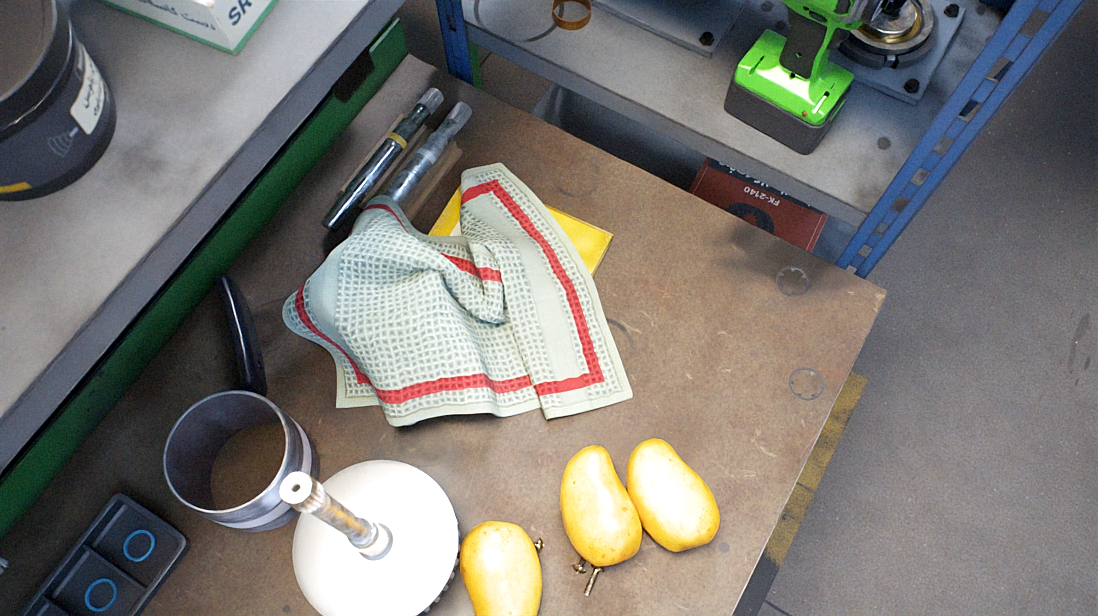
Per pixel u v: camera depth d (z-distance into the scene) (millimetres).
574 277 881
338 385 854
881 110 903
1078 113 2041
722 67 927
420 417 795
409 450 830
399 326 769
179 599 776
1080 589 1605
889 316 1833
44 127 402
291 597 776
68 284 418
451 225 912
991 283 1862
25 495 796
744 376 858
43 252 426
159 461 828
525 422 841
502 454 828
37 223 432
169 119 458
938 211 1936
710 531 749
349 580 701
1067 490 1680
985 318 1829
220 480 820
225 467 825
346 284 793
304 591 700
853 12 707
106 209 435
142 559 785
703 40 925
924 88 902
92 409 822
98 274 420
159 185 441
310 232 929
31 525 804
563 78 946
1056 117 2037
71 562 777
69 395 806
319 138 943
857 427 1735
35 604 758
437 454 828
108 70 471
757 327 879
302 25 483
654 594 775
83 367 426
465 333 806
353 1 490
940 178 754
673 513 742
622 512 736
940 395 1761
